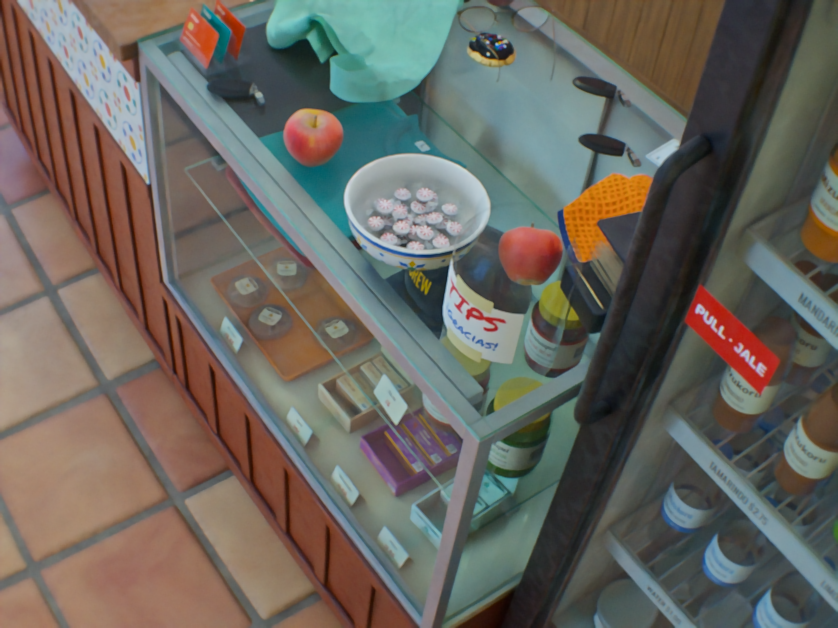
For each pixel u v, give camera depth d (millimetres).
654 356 991
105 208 1980
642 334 977
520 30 1520
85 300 2304
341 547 1601
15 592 1822
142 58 1449
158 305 1916
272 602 1872
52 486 1983
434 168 1216
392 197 1224
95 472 2015
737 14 720
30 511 1940
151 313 2026
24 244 2407
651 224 832
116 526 1946
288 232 1242
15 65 2282
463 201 1212
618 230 1112
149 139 1569
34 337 2223
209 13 1407
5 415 2079
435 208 1226
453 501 1160
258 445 1753
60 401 2120
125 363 2200
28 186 2533
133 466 2035
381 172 1207
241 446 1820
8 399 2107
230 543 1944
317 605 1877
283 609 1868
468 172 1197
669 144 1377
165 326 1934
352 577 1622
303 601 1884
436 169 1216
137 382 2171
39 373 2160
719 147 795
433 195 1209
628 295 898
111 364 2195
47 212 2476
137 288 2008
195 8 1501
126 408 2129
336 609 1741
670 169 794
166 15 1485
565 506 1234
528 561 1379
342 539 1538
